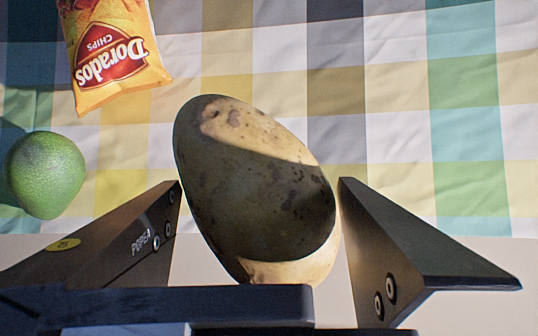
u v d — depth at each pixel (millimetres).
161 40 415
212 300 73
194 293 74
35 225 407
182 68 406
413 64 364
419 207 343
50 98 428
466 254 90
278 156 155
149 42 364
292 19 392
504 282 79
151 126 402
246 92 389
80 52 358
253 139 154
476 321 323
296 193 156
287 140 161
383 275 108
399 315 96
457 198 339
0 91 439
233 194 154
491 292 324
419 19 369
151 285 134
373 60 371
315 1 391
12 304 79
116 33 351
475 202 336
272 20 396
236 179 153
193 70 403
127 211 128
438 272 81
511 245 327
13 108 434
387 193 349
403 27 371
